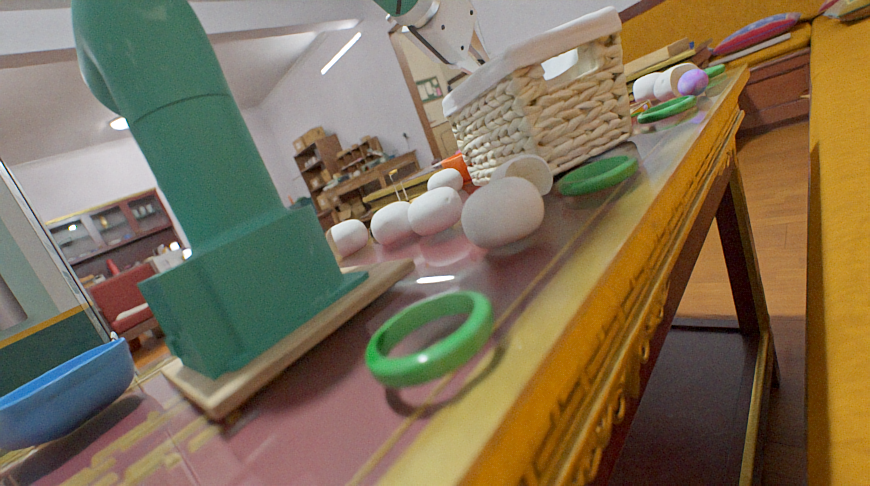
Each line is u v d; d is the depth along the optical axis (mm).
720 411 652
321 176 6752
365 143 5702
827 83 954
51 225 5332
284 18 4223
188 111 272
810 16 2383
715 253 1317
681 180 321
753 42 2297
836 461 233
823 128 711
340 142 6452
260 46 5140
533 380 152
